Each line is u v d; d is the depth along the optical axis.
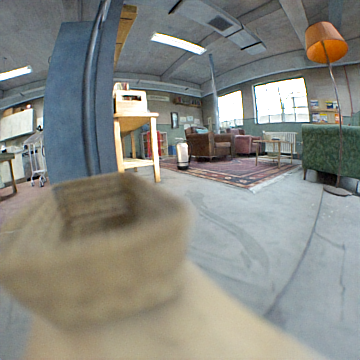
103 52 0.762
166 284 0.131
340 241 0.291
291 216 0.584
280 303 0.203
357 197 0.533
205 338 0.086
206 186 1.228
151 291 0.119
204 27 1.918
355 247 0.216
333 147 0.791
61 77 0.662
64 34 0.492
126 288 0.100
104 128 0.955
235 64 3.562
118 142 1.181
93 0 0.703
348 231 0.310
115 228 0.311
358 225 0.300
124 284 0.097
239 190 1.058
